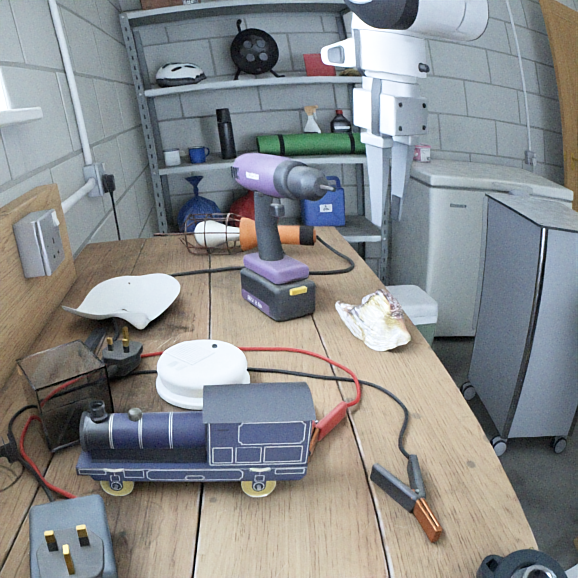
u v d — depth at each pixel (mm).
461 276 1725
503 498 282
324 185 482
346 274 735
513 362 1123
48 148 1002
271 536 349
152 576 350
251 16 1981
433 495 320
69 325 794
